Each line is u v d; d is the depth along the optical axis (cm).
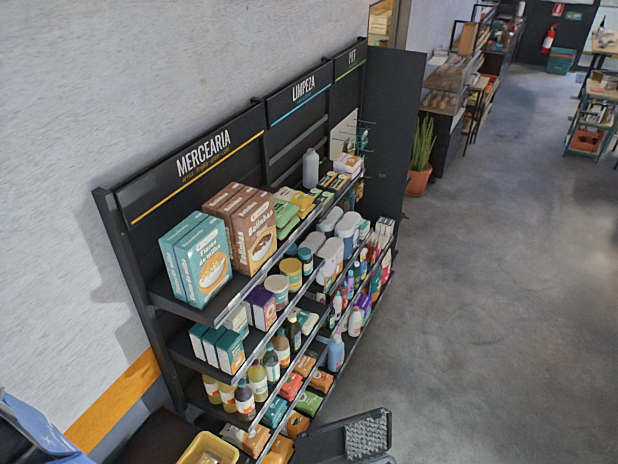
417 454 251.5
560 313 336.4
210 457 162.7
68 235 121.7
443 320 332.1
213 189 170.9
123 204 126.5
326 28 223.3
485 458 249.1
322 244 234.3
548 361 301.4
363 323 305.5
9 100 96.8
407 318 334.0
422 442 257.1
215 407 186.4
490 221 433.6
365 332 323.6
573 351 307.8
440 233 418.6
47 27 99.3
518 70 819.4
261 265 158.1
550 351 308.1
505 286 360.6
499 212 446.0
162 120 140.7
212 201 146.1
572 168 518.3
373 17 376.7
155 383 181.5
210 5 144.2
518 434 260.1
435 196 470.8
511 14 756.4
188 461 165.4
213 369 162.8
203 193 165.9
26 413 107.6
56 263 120.8
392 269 378.5
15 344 116.6
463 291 356.5
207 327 158.3
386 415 228.9
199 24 142.4
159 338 164.0
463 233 418.4
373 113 287.9
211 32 148.6
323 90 224.5
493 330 323.8
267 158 196.5
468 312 338.3
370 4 265.4
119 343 154.1
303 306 232.7
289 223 171.0
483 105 538.2
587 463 245.7
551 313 336.5
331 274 228.8
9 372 117.4
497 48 608.8
